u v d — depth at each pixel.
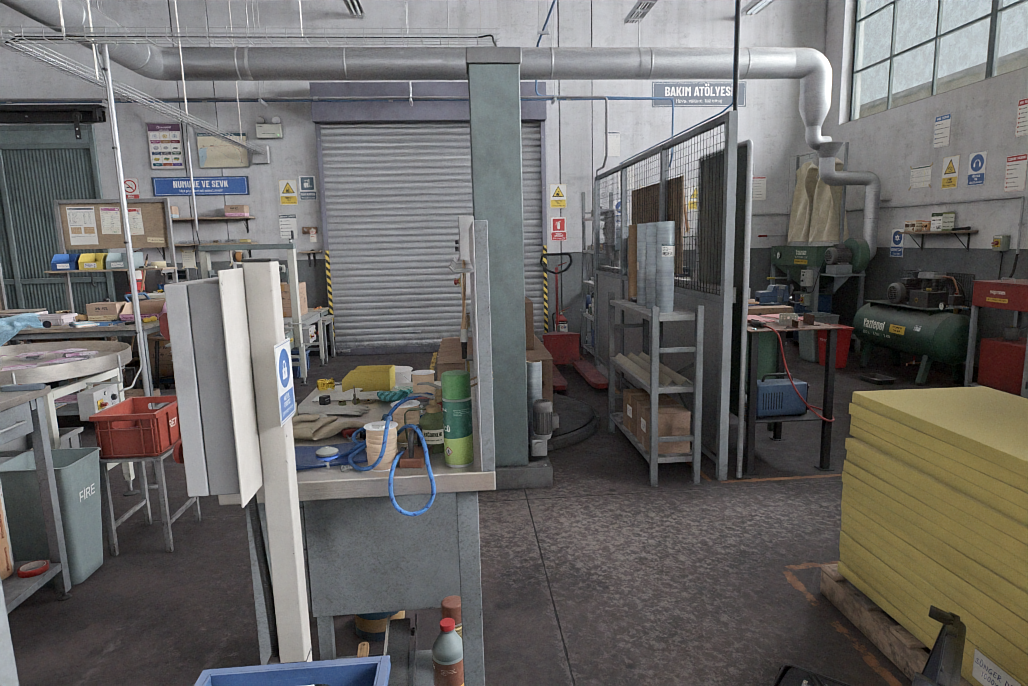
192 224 7.710
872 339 6.451
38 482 2.474
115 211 5.170
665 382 3.624
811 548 2.836
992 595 1.715
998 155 5.510
